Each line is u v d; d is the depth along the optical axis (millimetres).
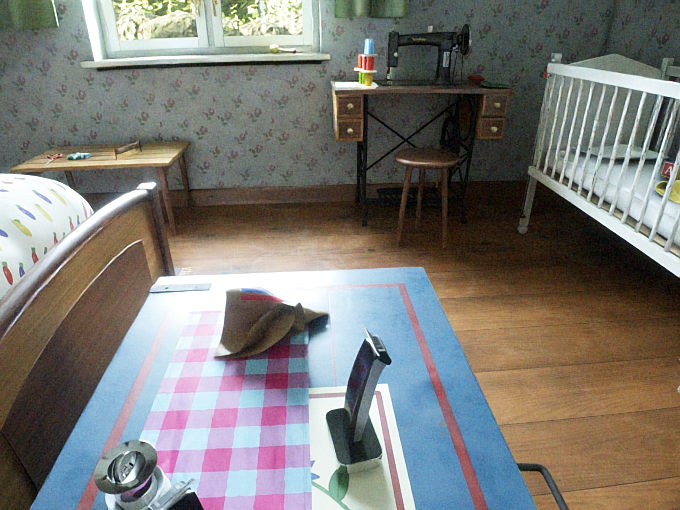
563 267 2019
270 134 2597
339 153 2682
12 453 590
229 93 2467
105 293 903
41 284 675
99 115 2468
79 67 2335
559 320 1649
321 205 2748
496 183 2835
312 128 2597
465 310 1718
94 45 2320
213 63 2634
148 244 1162
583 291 1831
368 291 847
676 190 1450
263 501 464
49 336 700
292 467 502
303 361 668
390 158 2720
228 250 2199
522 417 1234
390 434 545
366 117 2199
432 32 2384
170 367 655
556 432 1183
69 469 497
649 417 1216
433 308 797
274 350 691
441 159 1995
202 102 2480
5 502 565
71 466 501
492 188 2849
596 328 1600
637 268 2004
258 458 513
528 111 2632
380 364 455
